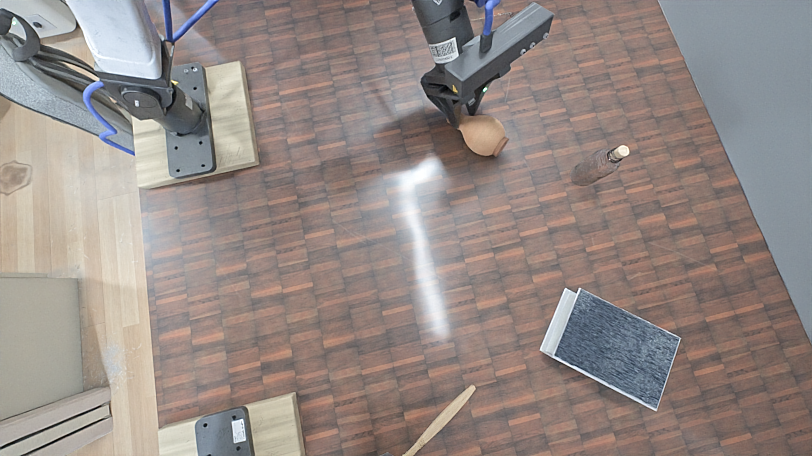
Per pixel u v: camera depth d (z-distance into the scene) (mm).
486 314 453
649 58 531
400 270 464
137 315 1136
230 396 432
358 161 495
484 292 459
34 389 957
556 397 433
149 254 467
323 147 499
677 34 532
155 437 1064
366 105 513
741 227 478
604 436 424
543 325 451
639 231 476
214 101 495
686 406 432
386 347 444
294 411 415
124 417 1075
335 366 440
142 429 1068
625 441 423
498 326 450
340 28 539
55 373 1020
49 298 1055
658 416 429
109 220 1200
